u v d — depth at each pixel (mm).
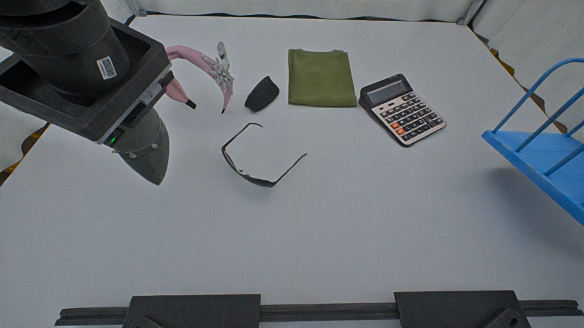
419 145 485
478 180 441
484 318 293
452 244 371
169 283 327
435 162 461
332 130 501
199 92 558
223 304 293
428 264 352
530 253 366
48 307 307
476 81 617
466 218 396
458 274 346
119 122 170
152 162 306
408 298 303
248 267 342
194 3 748
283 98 555
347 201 407
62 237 358
